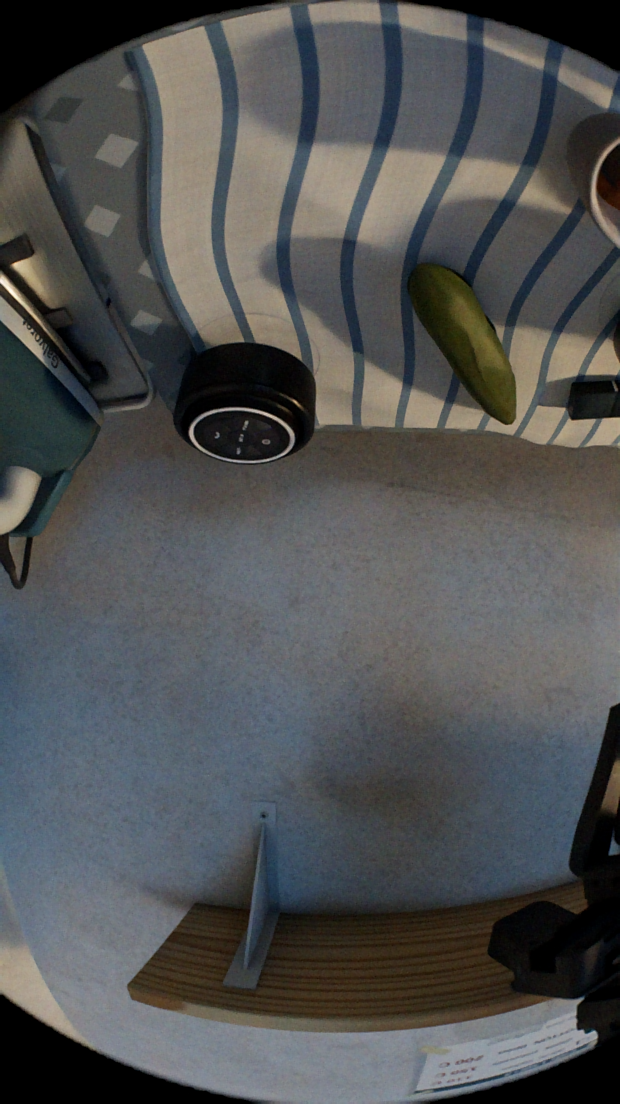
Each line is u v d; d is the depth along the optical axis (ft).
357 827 1.106
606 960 0.287
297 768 1.162
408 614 1.299
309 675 1.245
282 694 1.228
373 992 0.587
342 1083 0.654
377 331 0.840
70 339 0.853
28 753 1.139
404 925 0.917
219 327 0.811
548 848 1.061
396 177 0.491
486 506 1.404
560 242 0.570
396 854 1.077
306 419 0.818
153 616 1.295
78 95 0.234
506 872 1.043
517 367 0.919
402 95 0.341
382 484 1.427
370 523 1.386
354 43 0.244
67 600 1.307
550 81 0.252
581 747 1.161
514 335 0.818
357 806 1.127
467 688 1.230
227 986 0.576
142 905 0.993
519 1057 0.651
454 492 1.419
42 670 1.232
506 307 0.745
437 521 1.388
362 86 0.328
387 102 0.356
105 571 1.338
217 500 1.412
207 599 1.312
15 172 0.370
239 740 1.185
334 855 1.078
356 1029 0.469
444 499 1.411
